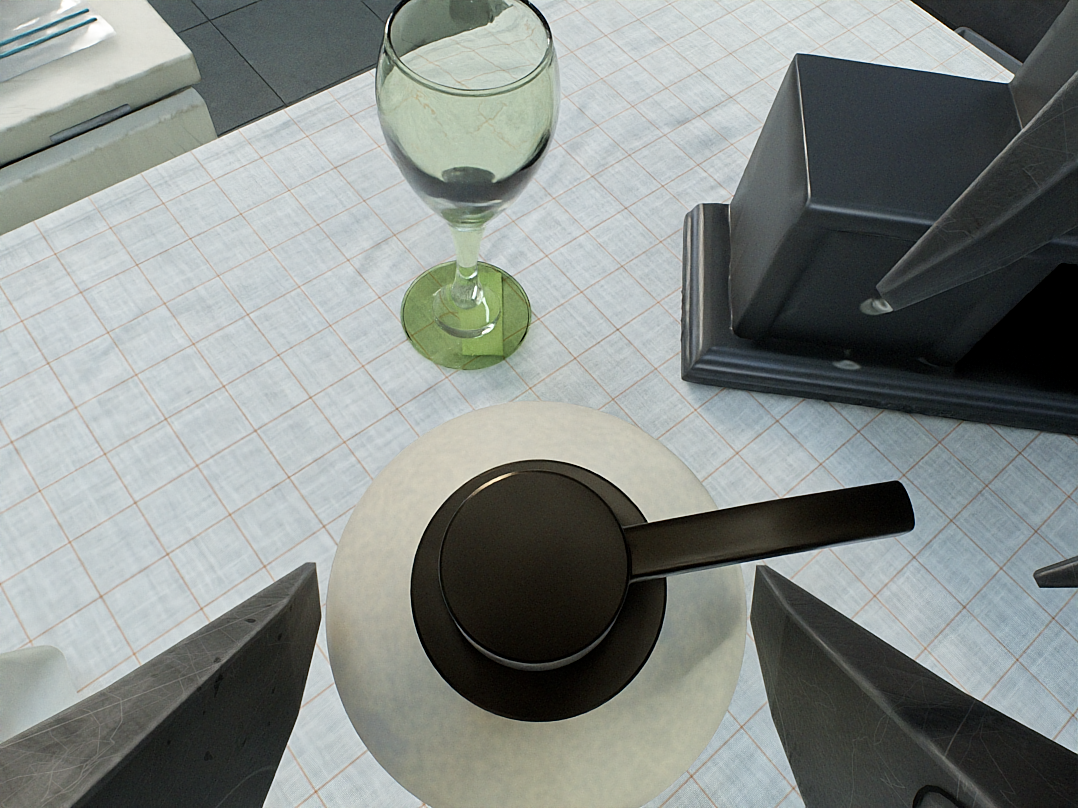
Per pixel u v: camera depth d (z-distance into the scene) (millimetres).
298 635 113
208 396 374
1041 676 347
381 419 377
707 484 376
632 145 475
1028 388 393
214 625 101
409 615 115
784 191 338
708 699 120
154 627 324
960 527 377
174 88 623
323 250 419
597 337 409
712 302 400
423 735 115
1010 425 401
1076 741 335
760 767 320
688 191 461
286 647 108
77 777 72
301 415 374
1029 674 347
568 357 402
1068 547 377
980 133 335
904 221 311
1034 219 101
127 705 83
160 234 415
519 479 80
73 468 352
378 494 130
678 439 385
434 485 125
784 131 349
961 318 365
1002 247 104
